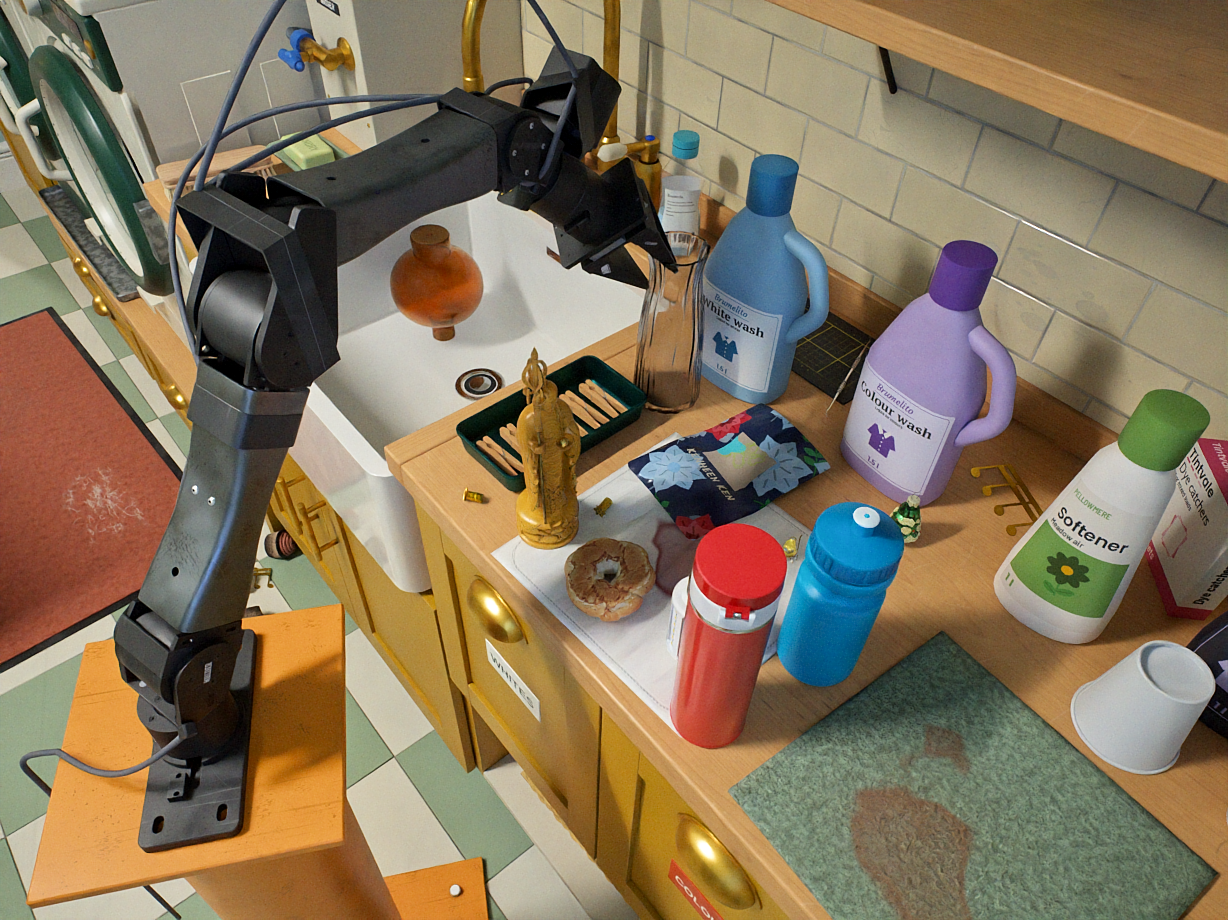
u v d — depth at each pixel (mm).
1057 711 787
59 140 1741
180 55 1354
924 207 1024
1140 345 902
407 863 1549
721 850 750
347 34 1317
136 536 2027
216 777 714
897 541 682
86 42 1287
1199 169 554
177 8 1316
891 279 1108
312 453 1222
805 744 753
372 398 1427
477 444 982
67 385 2376
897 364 867
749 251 940
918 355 846
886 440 918
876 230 1092
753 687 707
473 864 1537
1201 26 660
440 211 1529
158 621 654
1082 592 787
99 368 2433
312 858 839
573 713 910
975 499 962
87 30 1263
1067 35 642
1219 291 822
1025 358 1012
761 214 909
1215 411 875
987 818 715
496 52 1463
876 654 823
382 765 1671
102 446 2223
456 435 1011
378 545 1166
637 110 1335
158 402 2348
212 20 1355
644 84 1297
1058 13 672
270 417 606
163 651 632
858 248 1126
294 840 691
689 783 734
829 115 1069
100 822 697
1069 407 995
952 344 818
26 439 2232
